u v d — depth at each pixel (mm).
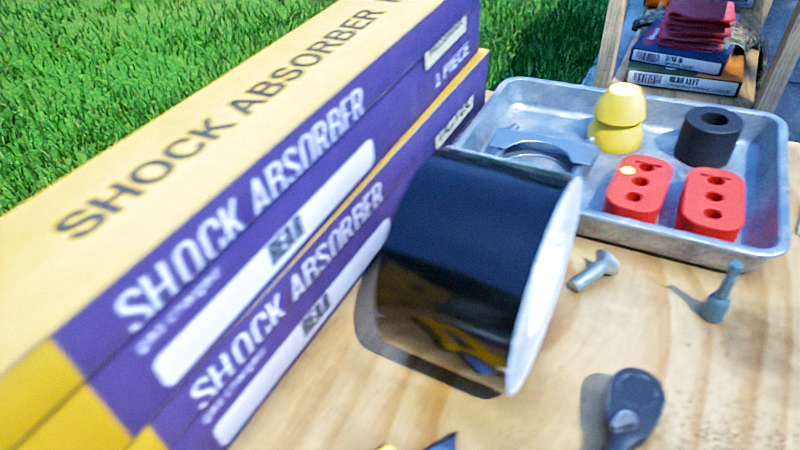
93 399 221
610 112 501
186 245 241
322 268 361
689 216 409
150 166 269
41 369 194
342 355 370
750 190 465
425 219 281
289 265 326
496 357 270
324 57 354
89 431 223
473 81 522
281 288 324
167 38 2590
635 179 452
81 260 220
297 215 319
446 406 336
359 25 392
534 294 279
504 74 2087
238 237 276
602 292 396
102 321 211
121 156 278
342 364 365
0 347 189
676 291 393
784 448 304
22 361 187
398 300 288
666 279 402
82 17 2934
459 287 269
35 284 211
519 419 326
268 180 282
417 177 295
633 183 443
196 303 260
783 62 1295
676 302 385
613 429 289
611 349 359
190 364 268
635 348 359
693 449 307
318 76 334
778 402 325
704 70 1511
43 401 198
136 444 253
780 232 383
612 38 1441
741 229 431
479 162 303
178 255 238
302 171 308
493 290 261
